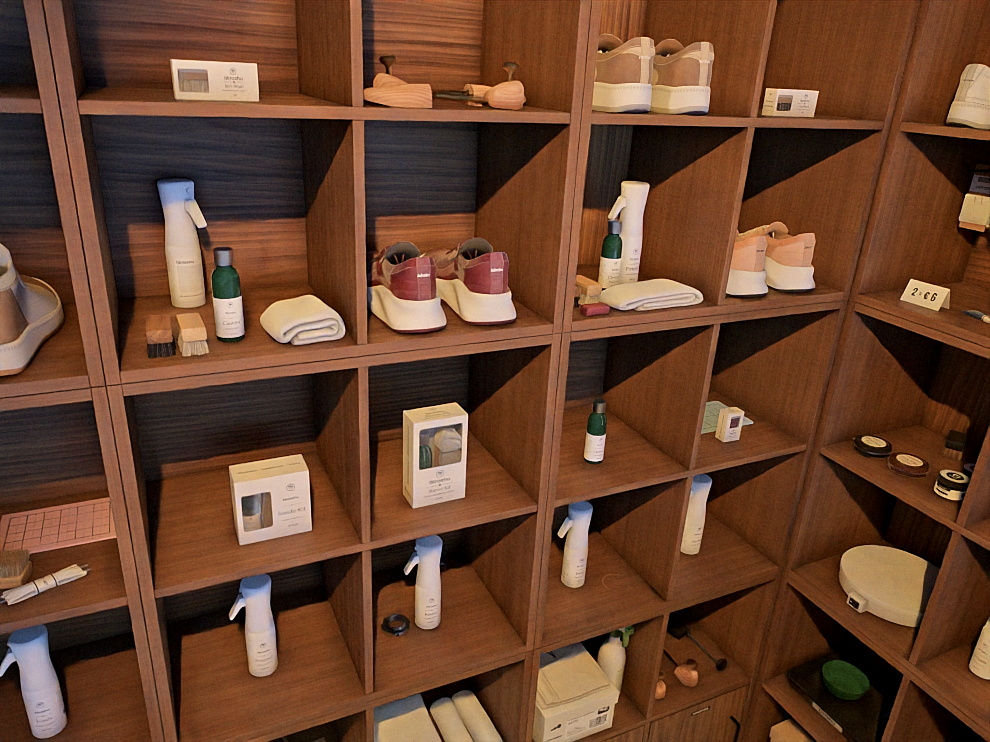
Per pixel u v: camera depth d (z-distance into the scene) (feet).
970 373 5.531
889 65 4.575
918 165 4.836
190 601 5.038
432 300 3.825
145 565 3.605
